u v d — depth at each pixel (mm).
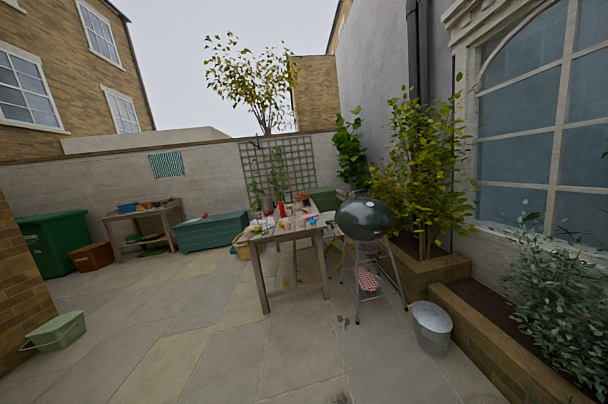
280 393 838
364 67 2224
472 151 1077
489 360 771
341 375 879
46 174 2660
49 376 1063
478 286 1087
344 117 3291
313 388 839
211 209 3134
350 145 2141
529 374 627
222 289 1684
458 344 931
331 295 1422
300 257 2098
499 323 851
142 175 2873
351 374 876
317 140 3253
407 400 757
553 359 611
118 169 2804
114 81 5806
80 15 5044
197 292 1688
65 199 2749
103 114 5300
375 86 2029
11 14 3732
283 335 1131
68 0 4830
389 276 1474
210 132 4702
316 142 3256
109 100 5535
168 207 2711
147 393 908
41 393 974
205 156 2983
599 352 509
